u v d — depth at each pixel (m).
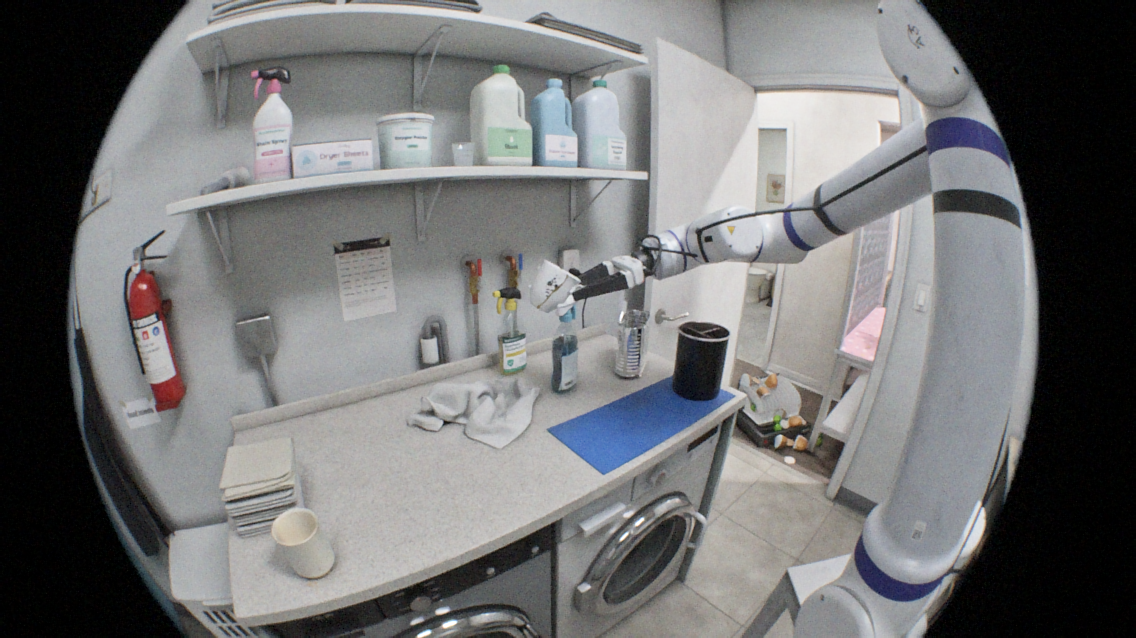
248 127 0.723
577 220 1.413
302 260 0.915
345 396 0.975
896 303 1.288
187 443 0.786
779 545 1.442
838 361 1.830
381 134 0.785
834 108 2.137
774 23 1.389
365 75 0.862
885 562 0.231
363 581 0.482
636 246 1.628
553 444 0.853
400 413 0.957
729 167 1.611
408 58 0.911
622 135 1.134
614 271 0.882
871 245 1.971
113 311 0.568
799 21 1.277
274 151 0.623
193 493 0.805
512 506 0.671
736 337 2.123
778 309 2.942
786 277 2.834
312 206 0.893
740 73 1.653
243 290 0.834
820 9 1.153
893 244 3.738
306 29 0.592
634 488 0.892
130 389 0.637
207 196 0.533
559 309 0.993
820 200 0.535
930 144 0.208
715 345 0.951
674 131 1.324
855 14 1.011
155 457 0.707
